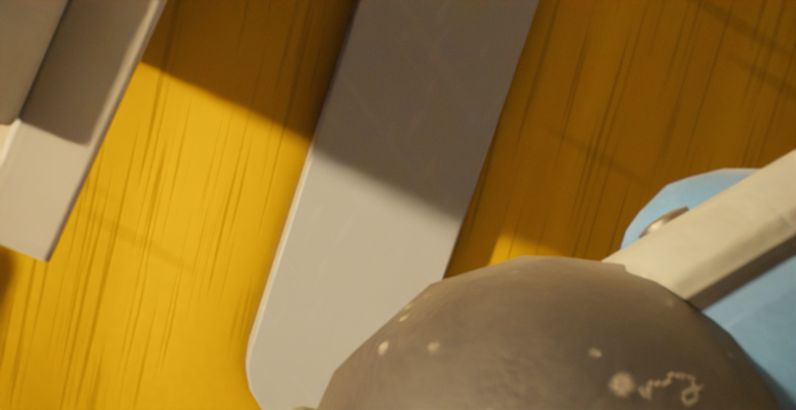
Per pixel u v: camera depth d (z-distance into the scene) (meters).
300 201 0.336
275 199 0.340
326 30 0.332
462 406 0.073
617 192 0.343
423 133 0.334
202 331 0.347
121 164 0.337
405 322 0.078
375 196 0.337
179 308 0.345
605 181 0.343
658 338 0.075
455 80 0.331
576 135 0.340
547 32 0.334
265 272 0.344
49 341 0.346
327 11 0.331
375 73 0.330
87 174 0.242
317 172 0.335
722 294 0.078
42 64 0.238
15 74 0.233
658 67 0.337
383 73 0.330
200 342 0.347
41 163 0.241
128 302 0.344
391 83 0.331
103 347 0.347
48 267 0.342
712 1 0.334
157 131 0.335
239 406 0.351
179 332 0.347
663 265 0.079
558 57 0.336
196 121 0.335
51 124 0.240
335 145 0.333
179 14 0.330
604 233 0.346
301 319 0.343
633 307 0.076
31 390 0.348
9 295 0.343
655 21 0.335
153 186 0.338
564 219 0.344
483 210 0.343
